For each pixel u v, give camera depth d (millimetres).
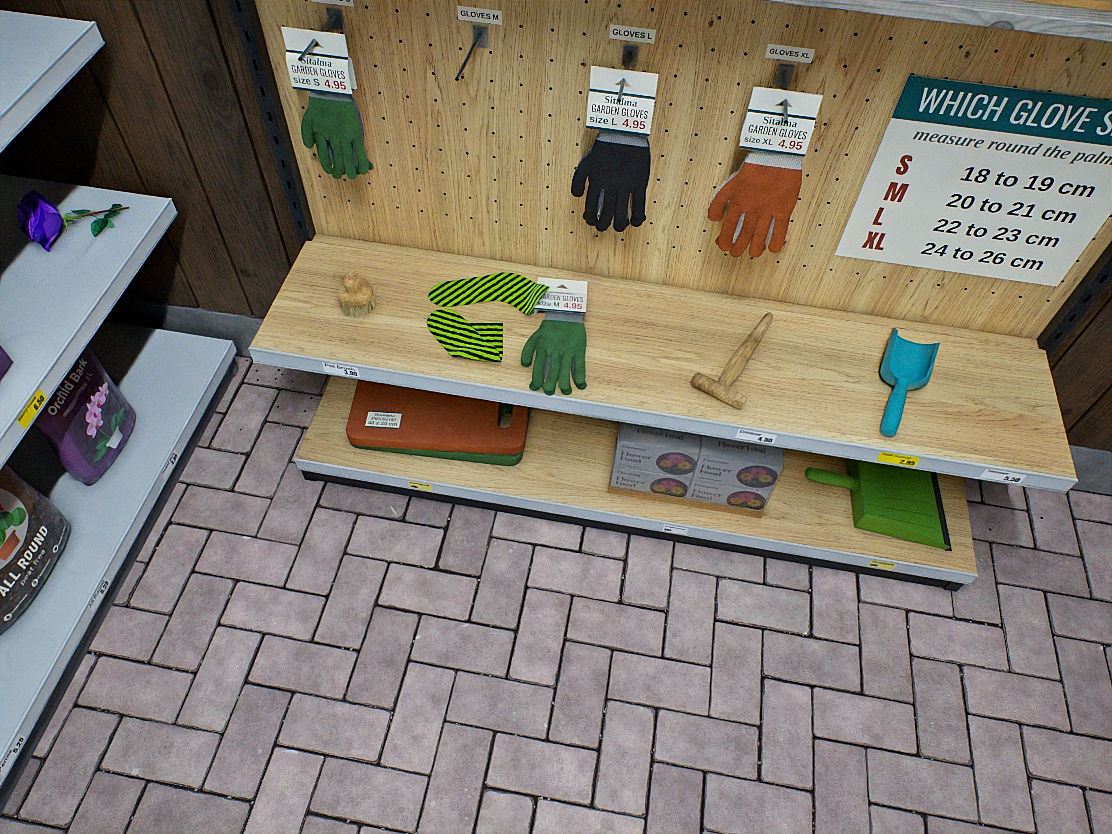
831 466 1853
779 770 1592
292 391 2113
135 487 1764
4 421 1327
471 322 1566
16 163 1755
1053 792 1585
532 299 1583
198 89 1519
